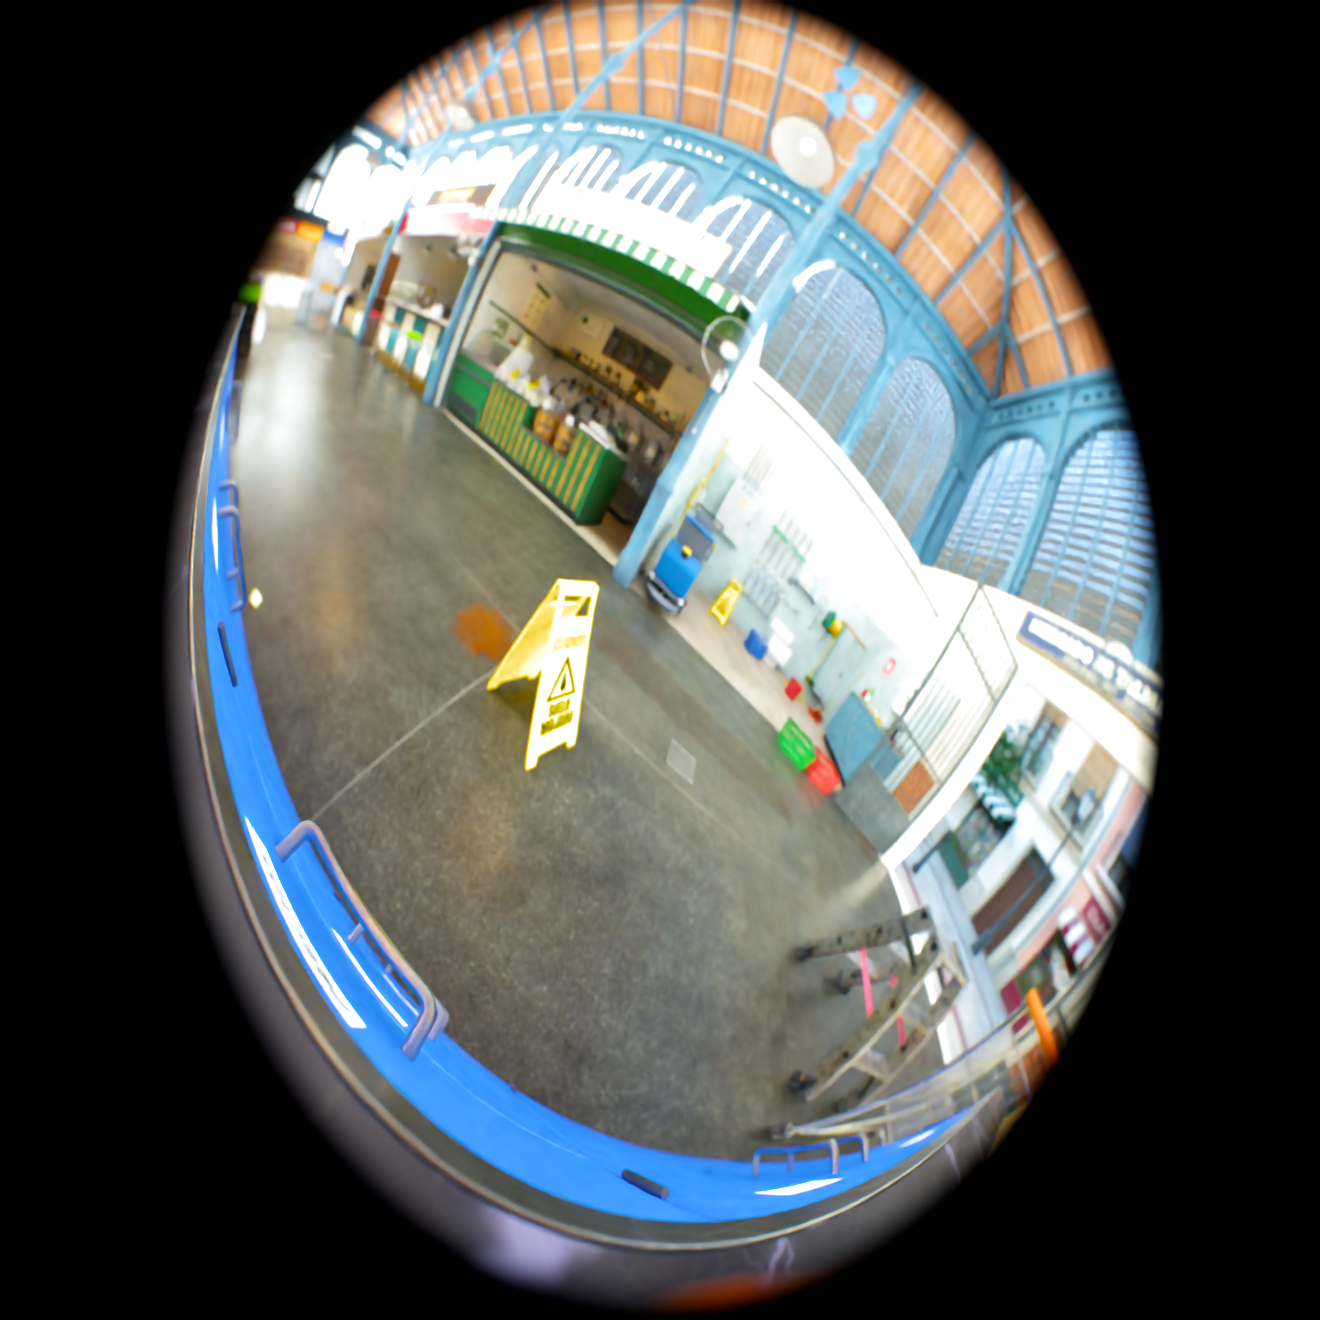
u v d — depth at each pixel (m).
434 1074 0.073
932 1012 0.529
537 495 3.294
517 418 3.163
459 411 3.284
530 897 0.767
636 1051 0.592
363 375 2.218
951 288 2.131
